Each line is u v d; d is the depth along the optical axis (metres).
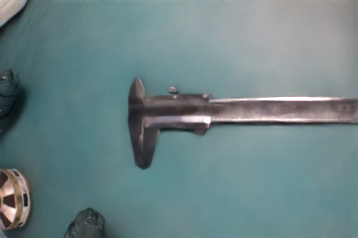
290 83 0.205
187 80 0.237
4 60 0.345
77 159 0.276
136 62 0.259
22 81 0.323
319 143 0.193
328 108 0.191
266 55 0.214
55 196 0.284
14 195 0.279
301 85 0.202
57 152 0.287
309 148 0.196
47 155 0.293
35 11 0.329
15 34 0.342
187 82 0.237
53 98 0.297
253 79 0.216
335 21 0.195
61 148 0.286
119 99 0.262
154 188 0.240
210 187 0.221
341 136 0.188
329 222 0.185
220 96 0.225
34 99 0.310
